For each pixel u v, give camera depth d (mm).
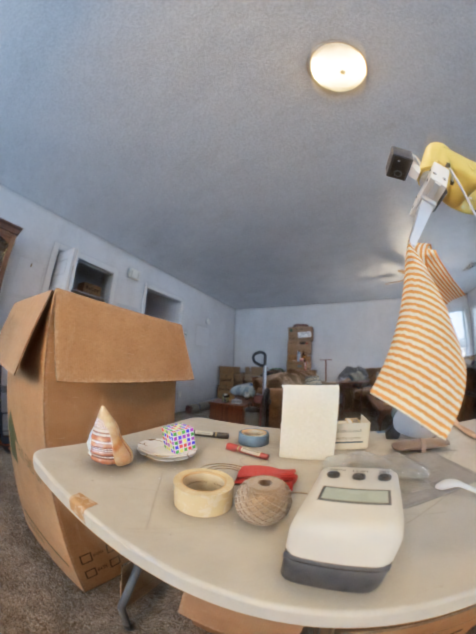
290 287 4360
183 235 2658
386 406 2335
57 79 660
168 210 2166
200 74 835
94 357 570
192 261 3398
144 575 365
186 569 148
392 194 1592
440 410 178
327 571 111
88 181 1644
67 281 1935
